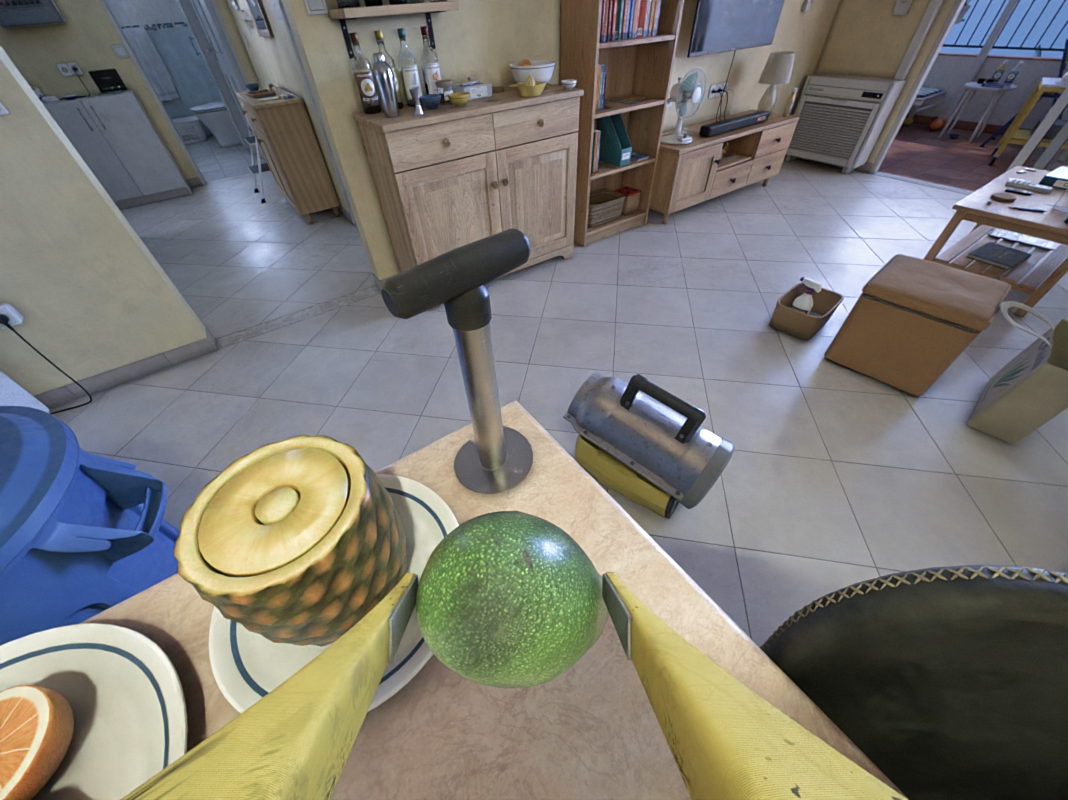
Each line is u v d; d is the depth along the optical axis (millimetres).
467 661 128
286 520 236
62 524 667
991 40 3981
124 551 755
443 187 1958
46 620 658
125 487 810
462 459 423
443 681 288
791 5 2996
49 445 725
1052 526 1256
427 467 422
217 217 3574
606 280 2461
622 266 2576
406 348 2070
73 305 1722
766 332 2025
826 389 1724
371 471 275
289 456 270
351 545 232
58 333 1746
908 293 1522
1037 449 1459
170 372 2024
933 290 1518
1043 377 1329
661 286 2382
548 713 272
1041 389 1347
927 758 300
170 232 3376
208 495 251
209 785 64
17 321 1622
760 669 284
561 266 2615
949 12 2836
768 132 3009
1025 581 218
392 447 1611
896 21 3059
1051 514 1283
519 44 2119
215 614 308
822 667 281
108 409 1851
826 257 2537
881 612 242
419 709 277
